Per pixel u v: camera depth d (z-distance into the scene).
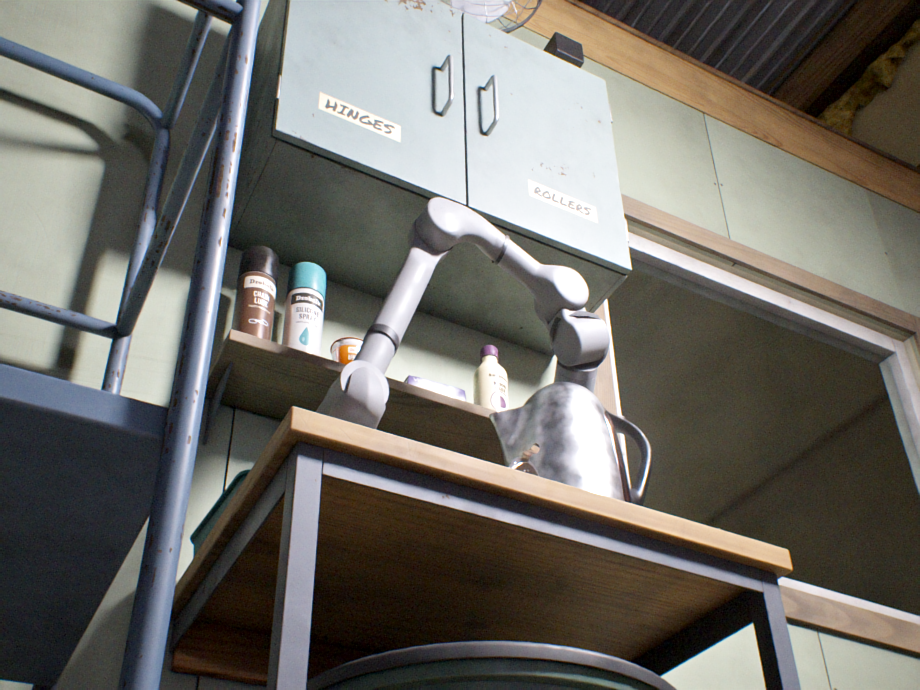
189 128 1.893
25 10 1.847
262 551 1.270
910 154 4.312
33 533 0.936
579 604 1.401
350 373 1.253
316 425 1.081
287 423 1.077
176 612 1.399
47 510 0.905
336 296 1.859
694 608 1.413
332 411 1.247
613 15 4.873
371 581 1.339
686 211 2.558
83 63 1.850
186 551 1.480
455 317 1.955
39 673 1.186
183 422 0.810
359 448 1.095
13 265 1.579
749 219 2.680
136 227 1.623
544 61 2.069
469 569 1.317
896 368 2.738
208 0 1.080
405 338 1.888
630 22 4.885
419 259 1.456
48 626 1.090
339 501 1.179
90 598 1.041
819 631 2.028
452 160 1.770
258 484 1.147
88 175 1.731
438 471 1.132
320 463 1.078
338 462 1.090
